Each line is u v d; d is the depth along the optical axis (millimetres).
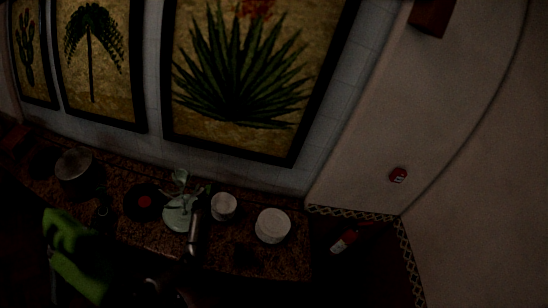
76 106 984
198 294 1449
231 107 993
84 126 1120
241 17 720
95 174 970
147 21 723
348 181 1183
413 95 803
